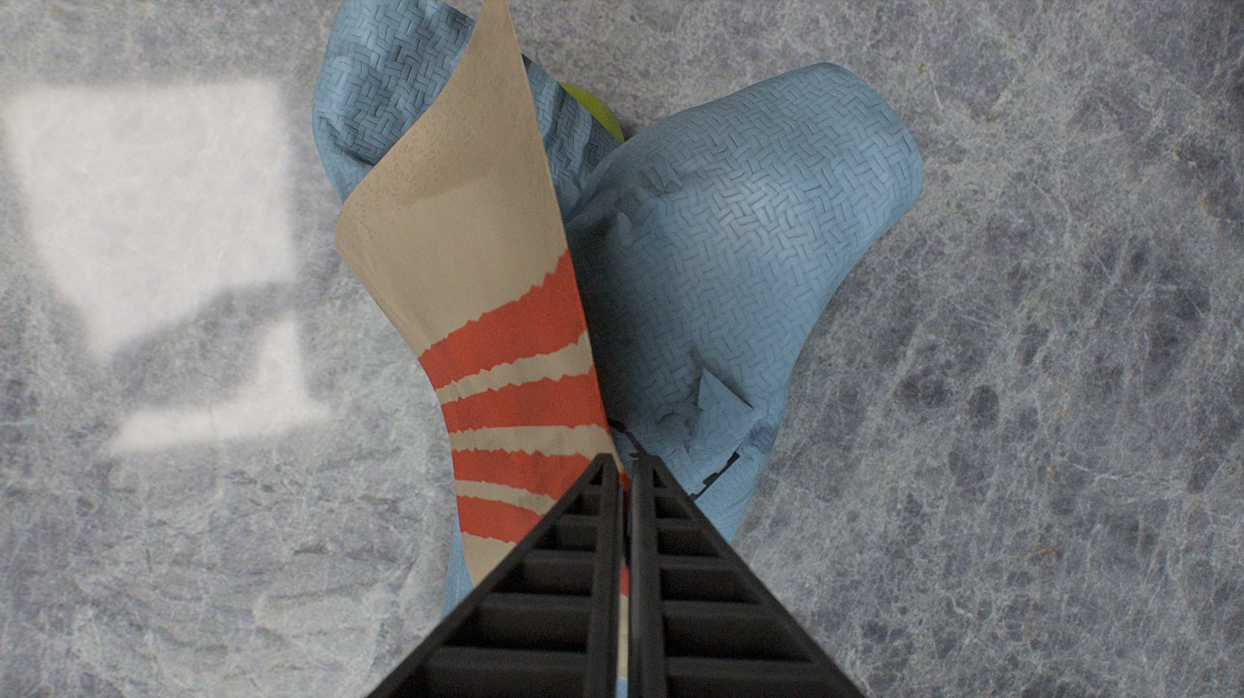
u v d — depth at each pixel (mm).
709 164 207
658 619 89
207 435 348
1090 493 463
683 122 222
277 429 355
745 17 382
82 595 344
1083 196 437
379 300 283
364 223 237
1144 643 486
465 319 215
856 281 412
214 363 345
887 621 441
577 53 365
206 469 350
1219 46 446
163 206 334
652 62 374
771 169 202
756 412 211
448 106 178
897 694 448
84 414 336
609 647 84
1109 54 431
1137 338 457
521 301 174
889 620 441
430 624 381
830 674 81
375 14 242
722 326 205
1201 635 495
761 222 201
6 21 313
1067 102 428
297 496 360
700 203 202
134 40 324
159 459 345
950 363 431
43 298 327
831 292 208
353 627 373
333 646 372
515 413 202
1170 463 474
